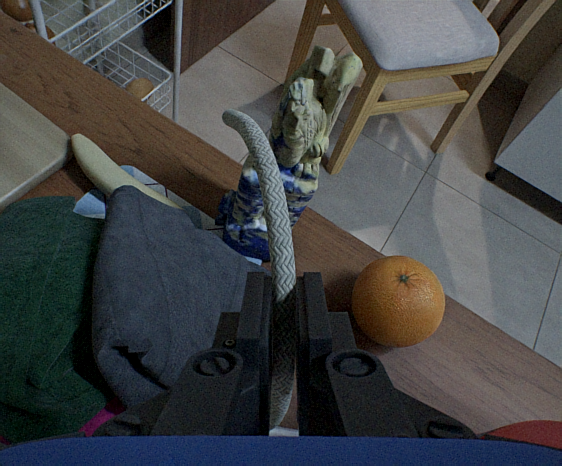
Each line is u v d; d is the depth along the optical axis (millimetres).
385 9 1182
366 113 1298
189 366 102
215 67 1646
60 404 299
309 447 71
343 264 464
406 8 1197
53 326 320
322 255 465
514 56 1791
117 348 305
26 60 510
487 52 1249
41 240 354
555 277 1491
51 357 306
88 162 428
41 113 481
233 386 96
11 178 423
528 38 1725
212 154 498
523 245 1529
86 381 318
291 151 338
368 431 84
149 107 513
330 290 448
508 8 1255
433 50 1168
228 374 99
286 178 367
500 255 1491
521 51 1767
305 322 117
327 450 70
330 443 72
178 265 358
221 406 90
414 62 1157
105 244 337
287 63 1728
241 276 400
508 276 1457
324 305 123
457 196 1576
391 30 1151
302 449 70
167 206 414
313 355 109
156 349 307
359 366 105
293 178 368
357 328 434
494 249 1498
